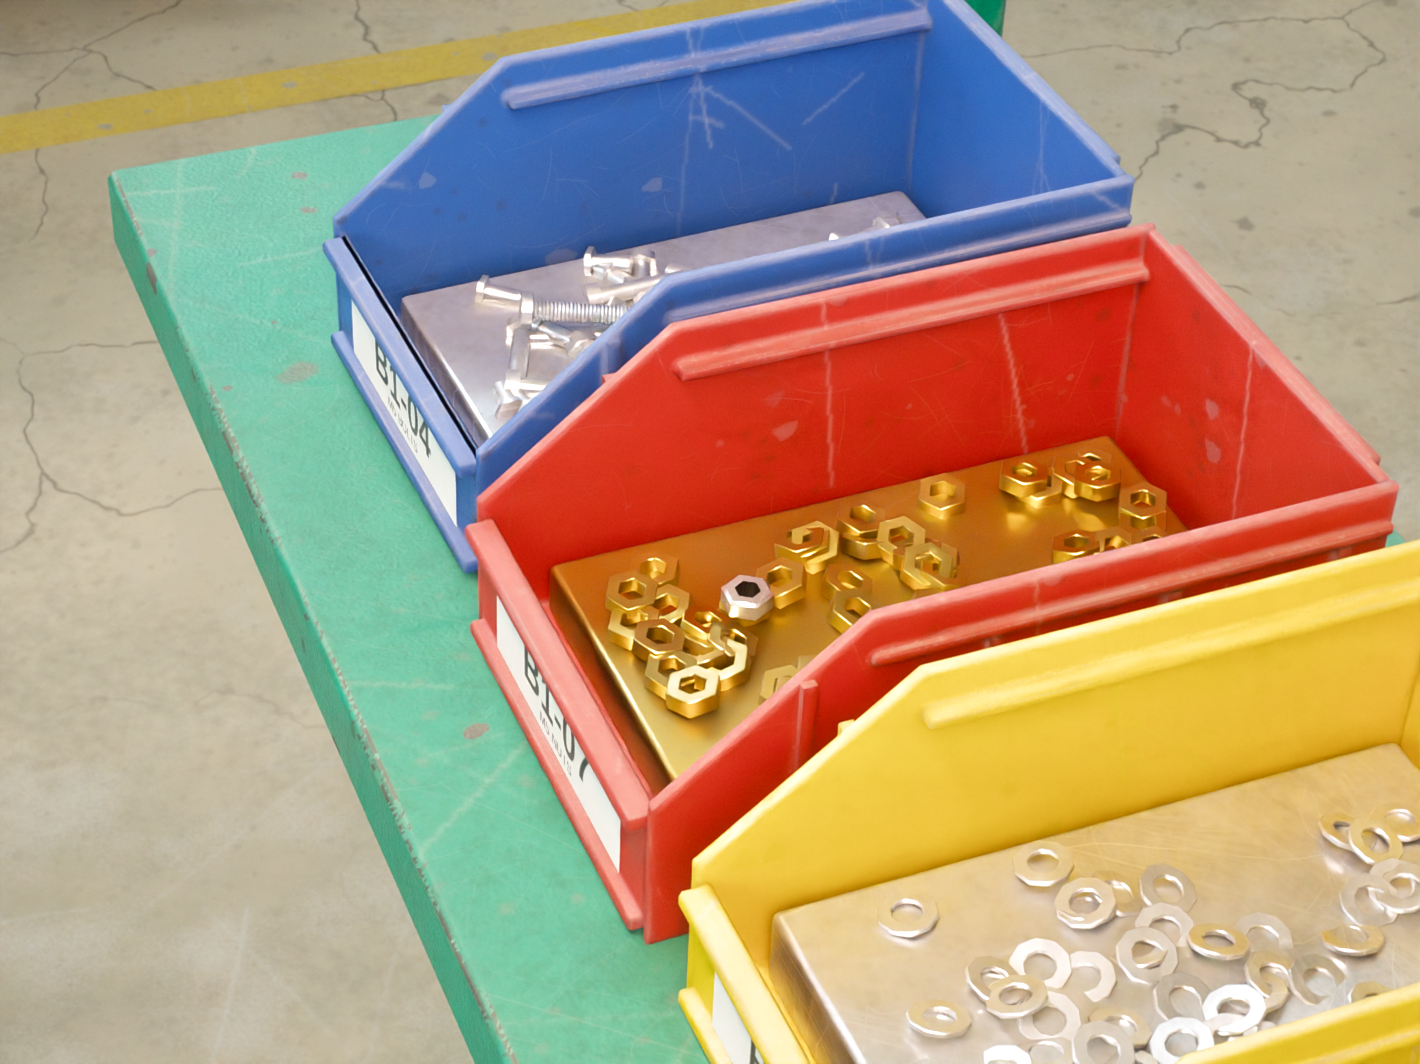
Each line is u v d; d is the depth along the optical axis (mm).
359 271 724
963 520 680
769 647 644
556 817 629
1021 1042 552
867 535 668
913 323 662
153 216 801
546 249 765
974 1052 550
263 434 728
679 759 615
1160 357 684
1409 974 569
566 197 758
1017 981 560
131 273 815
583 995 590
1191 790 611
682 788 576
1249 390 650
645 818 582
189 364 755
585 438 649
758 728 574
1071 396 701
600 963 597
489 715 653
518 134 740
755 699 630
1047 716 578
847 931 573
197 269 782
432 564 692
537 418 662
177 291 774
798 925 573
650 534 674
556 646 619
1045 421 703
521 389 719
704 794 580
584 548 669
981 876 585
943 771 576
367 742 646
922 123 786
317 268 784
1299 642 594
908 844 585
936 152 783
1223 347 656
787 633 647
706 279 658
